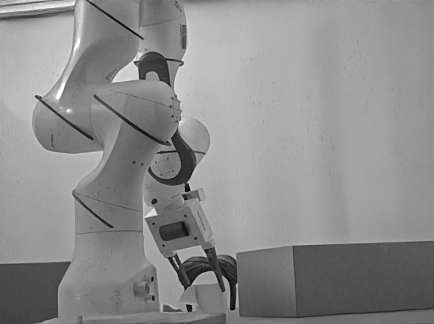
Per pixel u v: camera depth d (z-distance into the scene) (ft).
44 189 8.935
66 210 8.842
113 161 4.747
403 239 8.271
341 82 8.601
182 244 6.318
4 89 9.125
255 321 5.145
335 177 8.485
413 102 8.426
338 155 8.514
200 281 8.525
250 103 8.676
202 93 8.785
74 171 8.883
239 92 8.718
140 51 5.724
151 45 5.693
